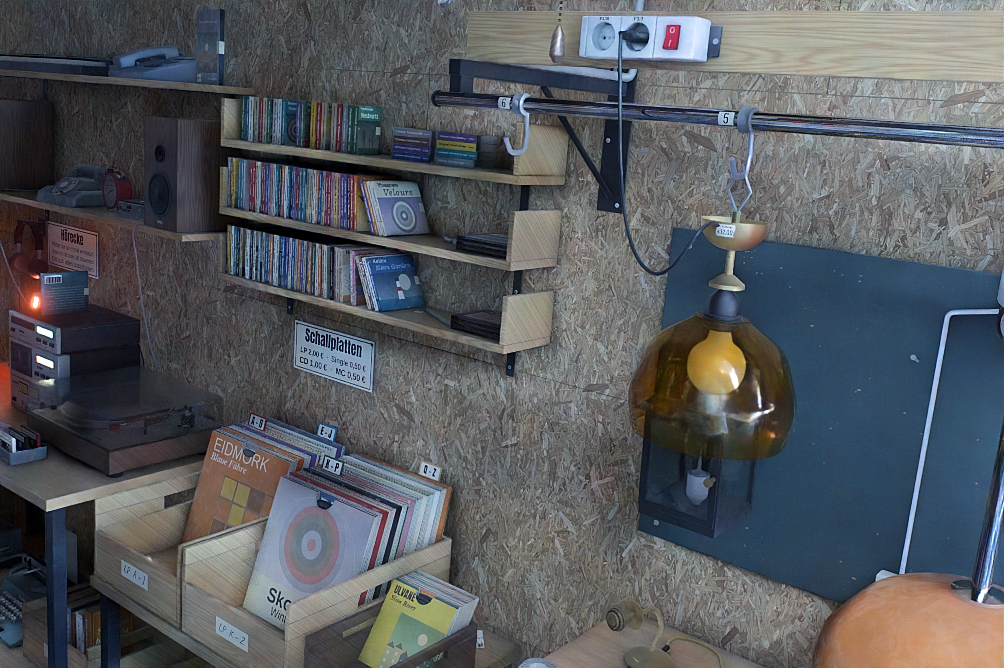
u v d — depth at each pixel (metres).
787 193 1.770
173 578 2.230
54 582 2.453
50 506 2.393
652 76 1.910
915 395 1.654
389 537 2.210
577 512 2.144
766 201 1.796
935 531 1.659
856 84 1.674
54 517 2.420
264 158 2.592
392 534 2.216
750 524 1.870
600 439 2.084
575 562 2.163
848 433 1.732
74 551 3.111
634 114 1.387
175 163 2.538
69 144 3.270
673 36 1.347
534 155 1.964
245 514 2.496
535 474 2.204
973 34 1.160
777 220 1.788
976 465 1.607
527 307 2.045
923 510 1.668
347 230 2.263
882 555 1.720
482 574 2.339
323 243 2.350
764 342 1.810
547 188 2.094
